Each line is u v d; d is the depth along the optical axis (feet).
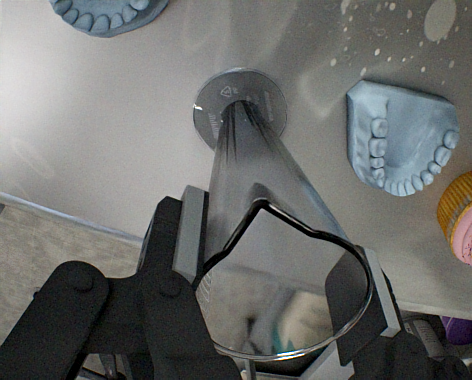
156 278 0.287
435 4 0.665
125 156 0.779
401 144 0.763
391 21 0.682
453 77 0.743
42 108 0.712
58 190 0.803
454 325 2.422
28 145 0.747
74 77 0.690
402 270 0.998
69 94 0.705
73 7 0.547
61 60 0.672
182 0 0.643
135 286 0.294
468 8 0.670
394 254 0.966
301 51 0.704
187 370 0.220
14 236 4.421
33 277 4.761
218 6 0.653
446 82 0.748
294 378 5.165
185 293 0.288
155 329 0.252
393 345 0.335
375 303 0.378
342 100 0.756
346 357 0.385
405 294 1.049
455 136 0.698
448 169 0.854
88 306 0.243
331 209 0.879
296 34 0.687
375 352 0.354
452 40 0.704
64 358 0.205
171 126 0.756
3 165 0.762
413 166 0.771
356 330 0.389
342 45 0.702
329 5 0.664
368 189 0.861
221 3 0.651
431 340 2.809
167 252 0.336
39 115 0.719
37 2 0.611
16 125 0.723
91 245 4.555
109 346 0.278
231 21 0.668
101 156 0.774
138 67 0.695
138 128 0.752
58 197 0.811
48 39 0.649
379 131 0.680
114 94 0.715
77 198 0.816
